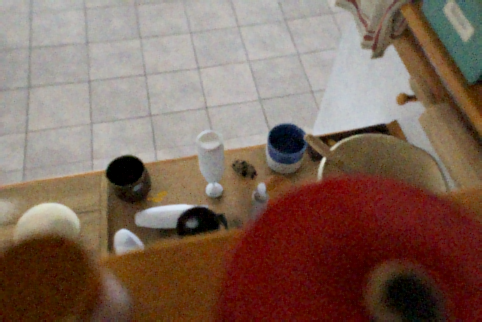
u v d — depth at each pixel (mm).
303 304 196
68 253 215
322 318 193
